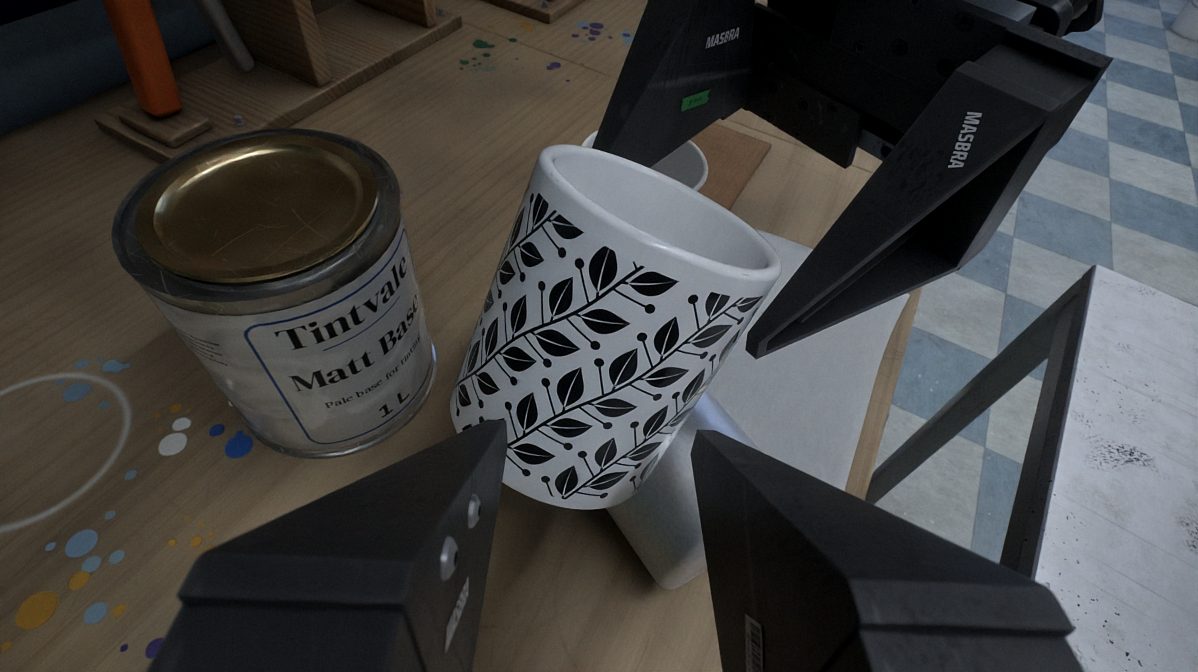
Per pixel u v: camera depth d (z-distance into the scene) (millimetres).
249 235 241
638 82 214
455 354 366
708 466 144
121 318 362
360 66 541
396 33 585
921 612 68
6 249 389
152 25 413
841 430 353
